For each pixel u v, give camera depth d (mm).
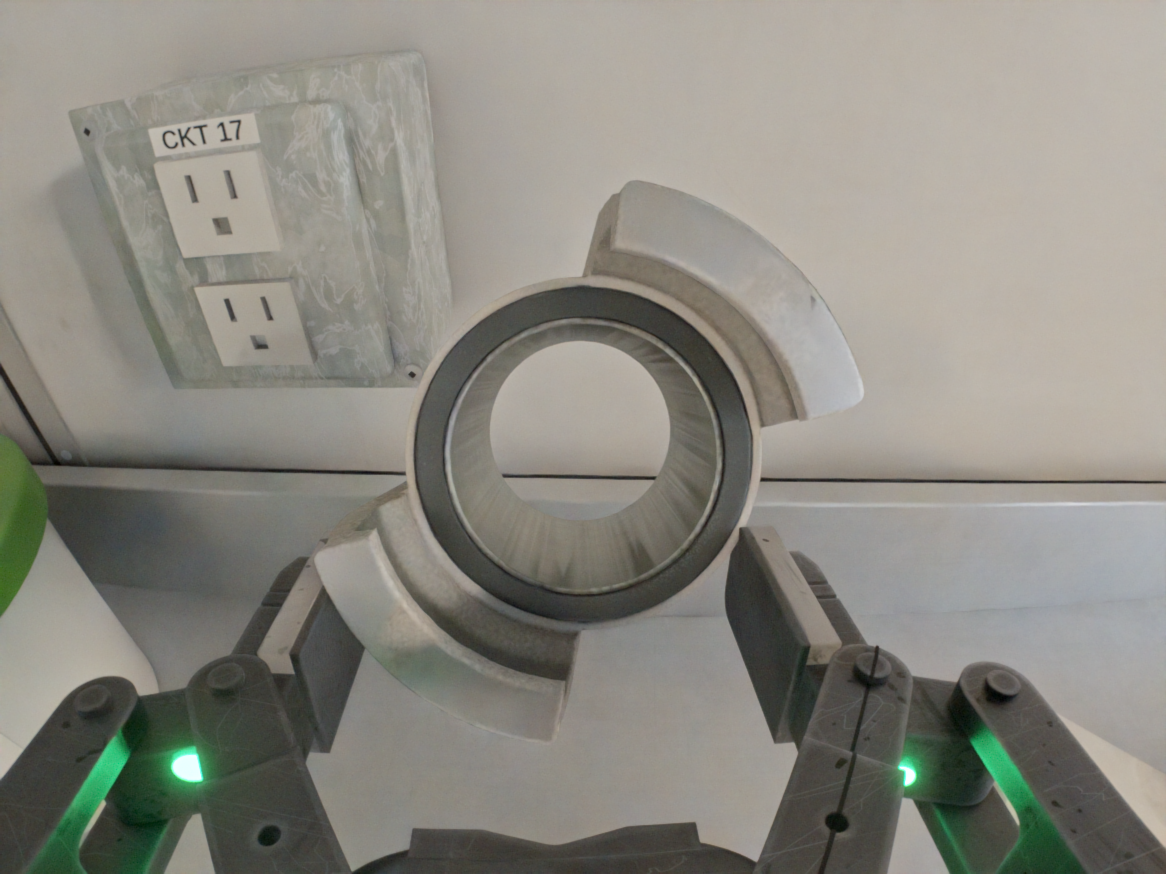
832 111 193
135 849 70
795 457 295
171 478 291
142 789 71
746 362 113
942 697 82
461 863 58
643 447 294
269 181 156
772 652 100
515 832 251
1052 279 226
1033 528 285
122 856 69
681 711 295
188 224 160
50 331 256
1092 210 205
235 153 147
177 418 291
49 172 206
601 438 291
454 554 118
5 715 185
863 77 184
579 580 125
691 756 277
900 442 287
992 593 320
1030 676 297
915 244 222
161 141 146
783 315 92
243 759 66
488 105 197
